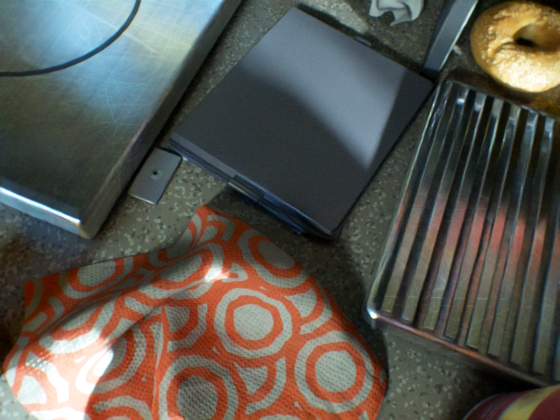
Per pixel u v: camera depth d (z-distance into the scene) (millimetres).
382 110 354
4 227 311
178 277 247
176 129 335
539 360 275
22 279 298
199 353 270
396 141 343
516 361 274
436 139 334
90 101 319
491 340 278
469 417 276
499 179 345
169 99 334
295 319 273
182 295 284
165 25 351
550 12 387
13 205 302
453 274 313
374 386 275
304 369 275
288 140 338
